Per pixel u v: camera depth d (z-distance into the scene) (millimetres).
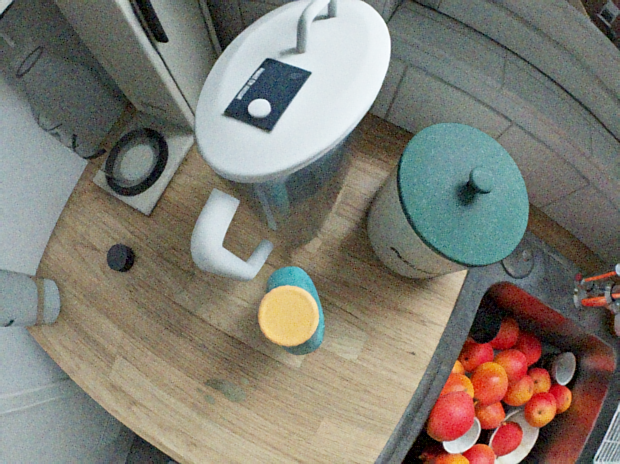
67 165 371
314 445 338
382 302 377
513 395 433
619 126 231
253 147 147
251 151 148
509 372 420
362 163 414
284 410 348
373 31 166
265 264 385
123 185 386
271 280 252
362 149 419
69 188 396
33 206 330
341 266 386
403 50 293
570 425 387
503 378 392
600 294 312
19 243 322
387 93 368
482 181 220
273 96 149
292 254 388
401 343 367
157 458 1098
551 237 398
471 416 324
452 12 264
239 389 352
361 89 157
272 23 165
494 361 457
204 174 409
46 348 350
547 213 397
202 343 363
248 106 148
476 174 222
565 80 246
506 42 259
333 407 350
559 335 453
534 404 402
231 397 350
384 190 306
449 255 232
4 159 242
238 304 374
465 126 257
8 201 276
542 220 403
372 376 358
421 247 253
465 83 290
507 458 438
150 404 343
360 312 374
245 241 390
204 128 152
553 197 357
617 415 327
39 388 417
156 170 378
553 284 380
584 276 319
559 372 492
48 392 449
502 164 249
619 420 323
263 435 340
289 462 333
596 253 387
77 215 395
